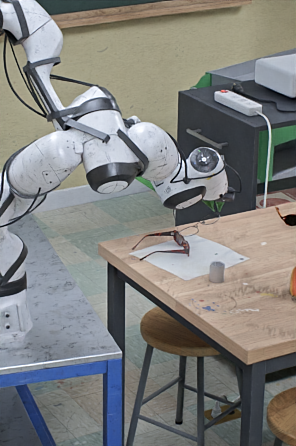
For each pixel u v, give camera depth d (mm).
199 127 4346
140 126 2876
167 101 6105
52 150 2811
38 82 3482
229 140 4194
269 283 3455
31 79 3515
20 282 3086
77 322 3179
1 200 2982
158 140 2861
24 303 3117
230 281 3469
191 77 6125
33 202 2889
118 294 3745
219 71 5337
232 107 4225
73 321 3184
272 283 3455
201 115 4322
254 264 3573
